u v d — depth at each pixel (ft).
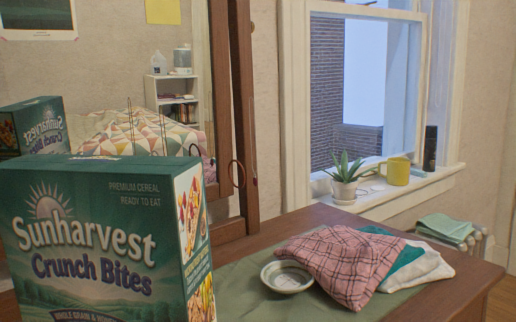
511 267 6.656
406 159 4.415
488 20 5.257
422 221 4.297
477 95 5.434
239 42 2.373
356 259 1.864
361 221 2.881
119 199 0.940
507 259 6.694
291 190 3.288
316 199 4.017
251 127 2.547
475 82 5.320
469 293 1.907
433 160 4.787
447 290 1.945
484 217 6.452
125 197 0.933
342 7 3.825
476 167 5.850
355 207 3.767
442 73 4.847
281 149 3.181
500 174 6.578
